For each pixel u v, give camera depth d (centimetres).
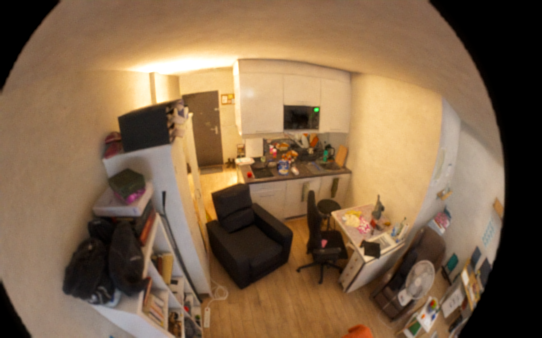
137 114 99.0
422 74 60.1
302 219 332.1
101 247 65.6
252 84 227.6
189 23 58.6
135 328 71.0
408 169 160.4
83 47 32.1
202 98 443.9
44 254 35.0
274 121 258.1
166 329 81.3
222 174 492.2
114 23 29.2
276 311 187.9
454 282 74.0
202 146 508.9
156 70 199.0
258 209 263.3
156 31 57.5
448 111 81.1
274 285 222.2
